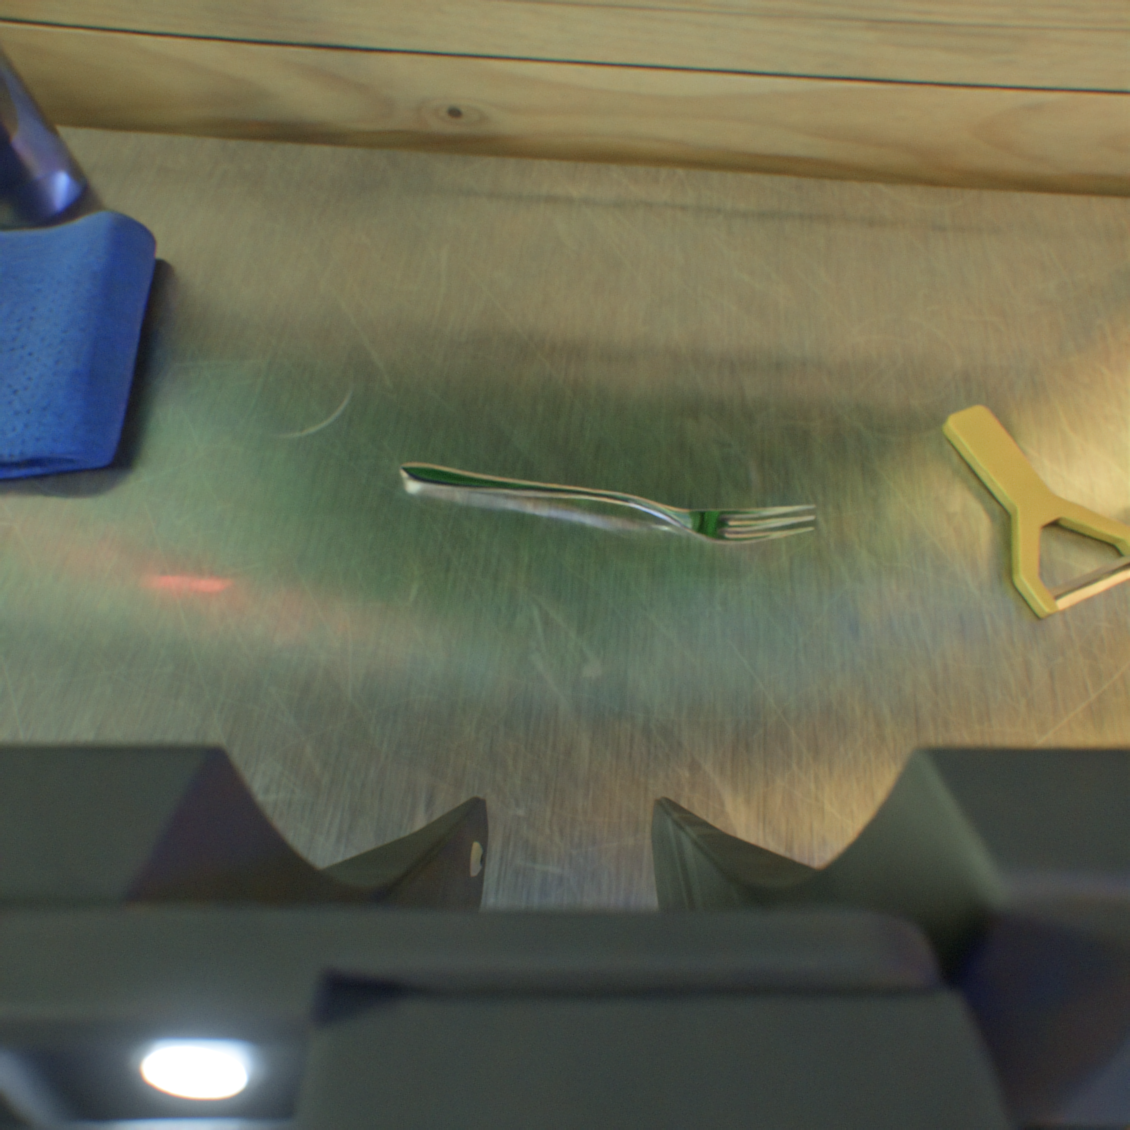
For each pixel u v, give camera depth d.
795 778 0.317
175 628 0.346
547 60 0.456
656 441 0.391
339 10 0.439
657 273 0.442
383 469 0.383
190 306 0.431
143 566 0.360
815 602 0.352
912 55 0.430
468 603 0.351
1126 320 0.427
